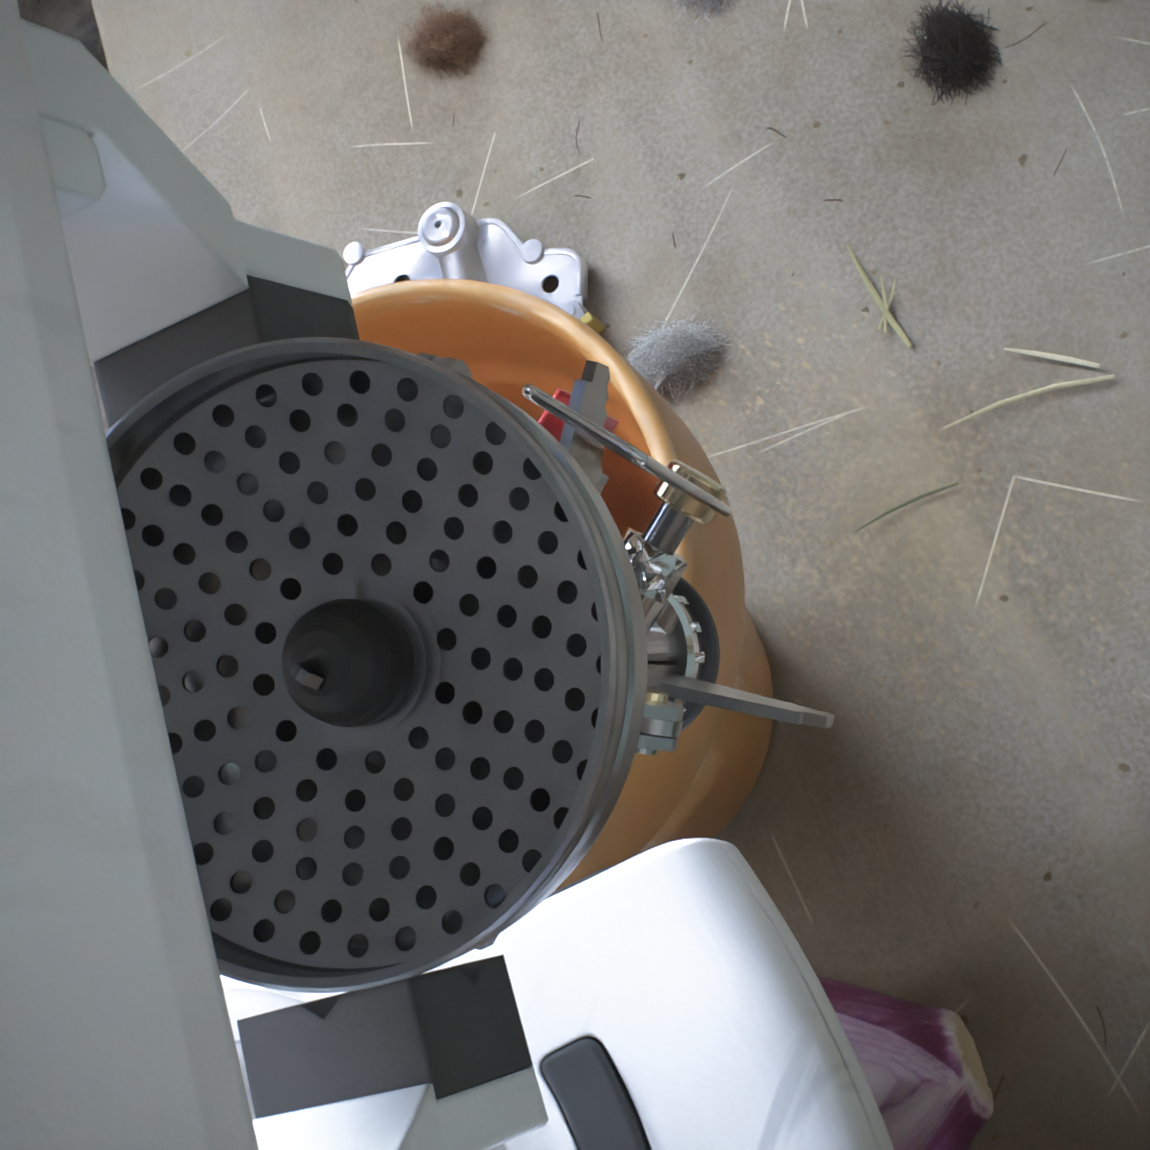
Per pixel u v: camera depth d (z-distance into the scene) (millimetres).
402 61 617
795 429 523
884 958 474
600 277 563
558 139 582
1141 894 451
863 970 475
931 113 530
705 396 537
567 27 592
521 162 586
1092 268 498
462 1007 155
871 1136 265
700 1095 266
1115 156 504
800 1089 264
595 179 573
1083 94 512
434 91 608
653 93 572
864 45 545
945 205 521
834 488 513
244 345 160
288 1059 155
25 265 122
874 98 539
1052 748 470
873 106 539
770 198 545
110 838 114
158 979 114
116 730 117
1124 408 485
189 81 656
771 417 527
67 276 127
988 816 472
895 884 478
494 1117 154
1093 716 468
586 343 403
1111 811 460
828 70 548
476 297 420
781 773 498
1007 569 487
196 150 646
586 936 279
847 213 533
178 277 158
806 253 536
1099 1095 443
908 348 515
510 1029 160
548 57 592
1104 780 462
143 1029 111
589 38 588
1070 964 454
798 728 499
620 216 565
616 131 574
